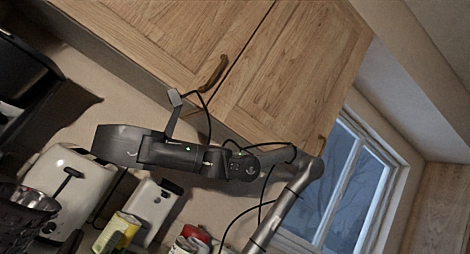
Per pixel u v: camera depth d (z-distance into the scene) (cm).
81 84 86.4
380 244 160.2
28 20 80.4
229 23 78.0
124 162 47.2
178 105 54.8
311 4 93.4
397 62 118.5
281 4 86.7
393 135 167.0
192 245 73.5
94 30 60.2
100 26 60.8
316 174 68.1
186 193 101.7
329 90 96.6
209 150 52.4
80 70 86.4
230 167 54.4
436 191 166.7
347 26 102.8
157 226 78.6
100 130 47.3
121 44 62.8
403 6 121.6
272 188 120.8
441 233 151.4
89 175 56.2
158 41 67.7
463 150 151.7
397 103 144.1
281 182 123.4
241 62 78.5
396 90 135.2
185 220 101.0
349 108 149.7
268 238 61.5
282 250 114.9
